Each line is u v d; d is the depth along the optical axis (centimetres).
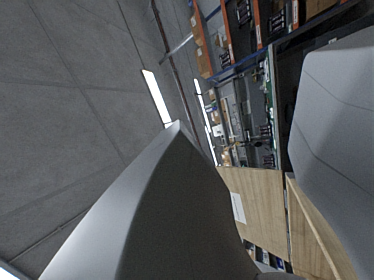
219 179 6.4
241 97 214.3
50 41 117.4
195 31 164.2
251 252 312.5
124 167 165.5
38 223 97.4
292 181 20.3
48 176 105.2
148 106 219.3
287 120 148.1
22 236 90.3
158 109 236.0
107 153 149.0
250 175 29.1
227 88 579.8
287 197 24.4
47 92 111.2
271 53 118.2
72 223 114.4
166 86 276.2
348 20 114.9
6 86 92.7
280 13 130.0
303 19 122.1
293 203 24.0
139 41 220.7
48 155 106.8
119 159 161.0
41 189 100.9
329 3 106.0
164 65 280.0
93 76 146.5
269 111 171.5
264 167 247.5
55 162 109.9
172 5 355.5
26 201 93.8
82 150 128.0
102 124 148.1
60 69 121.1
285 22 131.2
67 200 113.4
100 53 157.3
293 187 19.0
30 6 108.8
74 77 129.9
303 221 24.6
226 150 245.4
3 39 94.2
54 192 106.9
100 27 161.7
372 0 92.4
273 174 25.1
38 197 99.1
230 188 36.0
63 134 116.9
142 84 213.5
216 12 177.2
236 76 203.6
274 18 133.7
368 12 96.5
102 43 161.2
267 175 26.1
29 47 105.3
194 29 163.5
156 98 235.3
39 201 99.1
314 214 14.1
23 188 93.4
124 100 178.7
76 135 125.3
